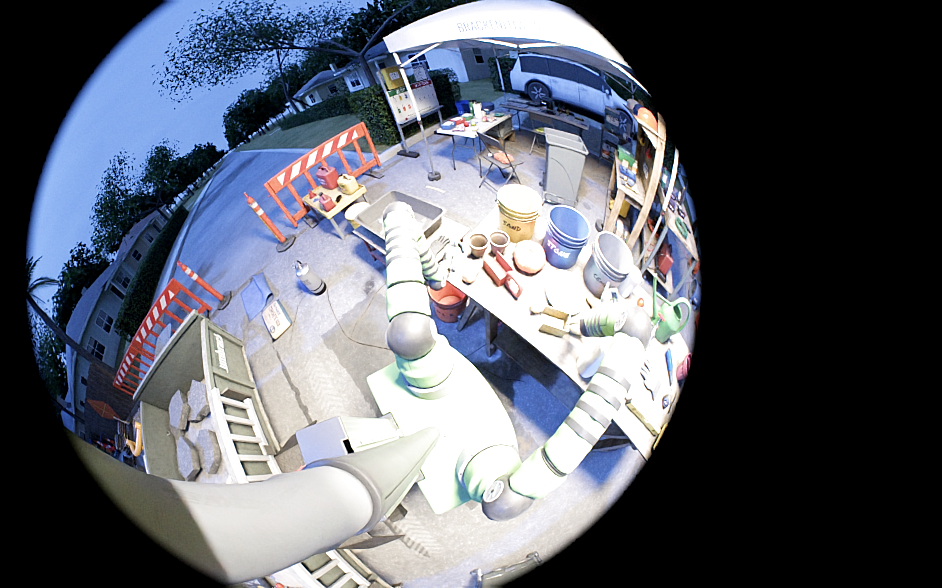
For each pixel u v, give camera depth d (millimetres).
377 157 3570
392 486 80
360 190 2584
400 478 95
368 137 3255
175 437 1085
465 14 704
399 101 2972
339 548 407
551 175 1559
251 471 653
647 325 110
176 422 1087
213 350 1191
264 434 987
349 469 77
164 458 841
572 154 1173
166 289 2455
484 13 562
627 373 120
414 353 454
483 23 607
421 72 2758
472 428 441
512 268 852
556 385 829
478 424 441
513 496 161
